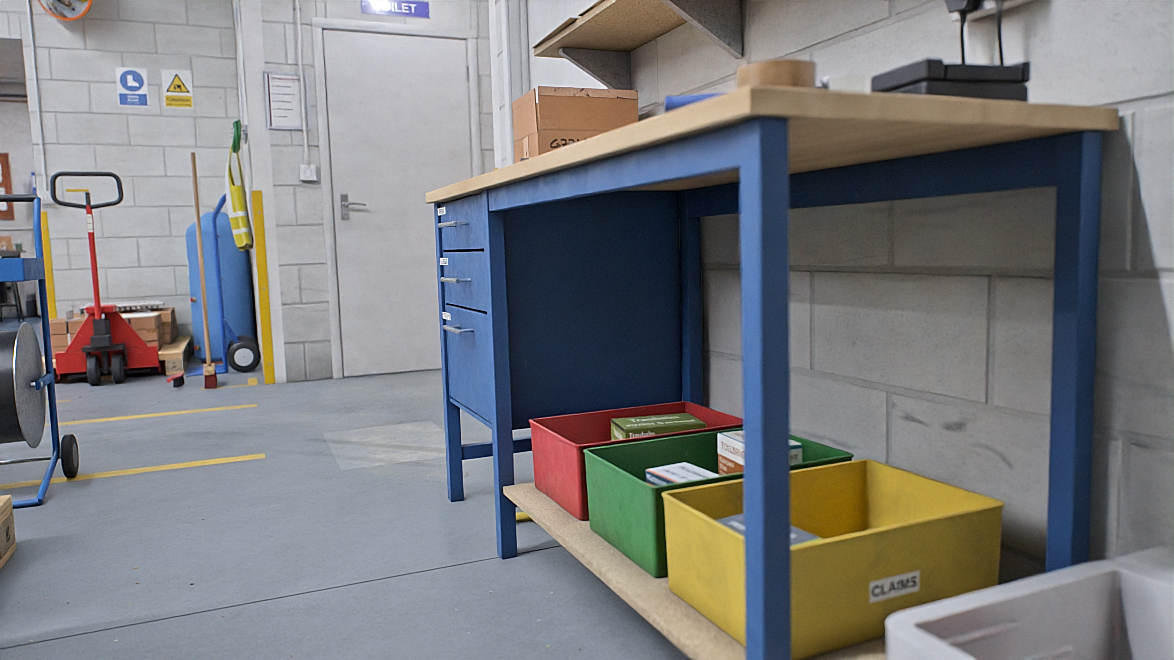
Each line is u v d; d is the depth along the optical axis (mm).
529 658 1476
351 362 4885
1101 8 1129
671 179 1098
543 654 1489
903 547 1144
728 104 909
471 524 2206
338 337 4830
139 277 6176
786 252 921
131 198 6113
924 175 1361
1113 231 1135
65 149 5922
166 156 6183
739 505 1373
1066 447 1153
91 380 4800
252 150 4575
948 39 1369
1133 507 1134
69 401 4334
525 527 2170
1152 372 1098
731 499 1366
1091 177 1112
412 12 4858
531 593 1754
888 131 1056
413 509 2349
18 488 2689
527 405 1984
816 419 1752
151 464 2952
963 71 1060
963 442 1396
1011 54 1262
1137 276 1112
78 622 1678
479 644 1534
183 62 6178
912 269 1481
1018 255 1275
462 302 2164
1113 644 1020
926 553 1163
